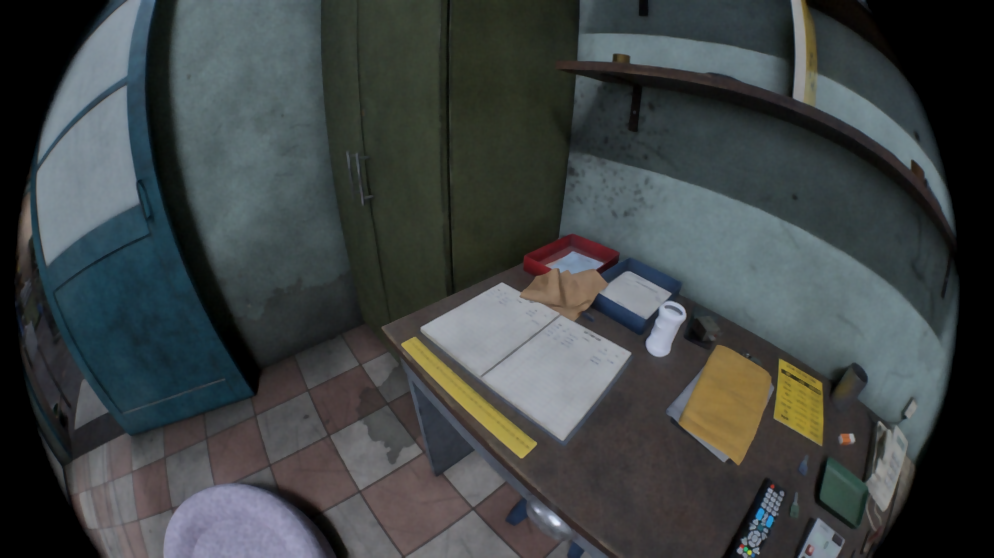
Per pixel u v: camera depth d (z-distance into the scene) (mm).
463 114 578
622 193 787
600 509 326
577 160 854
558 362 540
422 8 461
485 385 506
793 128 391
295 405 1234
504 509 928
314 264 1402
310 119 1092
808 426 361
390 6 528
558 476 371
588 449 405
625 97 666
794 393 436
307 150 1148
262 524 654
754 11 321
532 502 392
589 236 924
